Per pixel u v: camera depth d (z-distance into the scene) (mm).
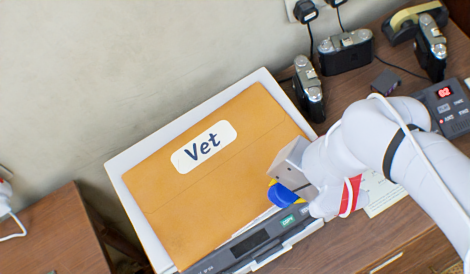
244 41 1182
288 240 1069
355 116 617
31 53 937
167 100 1222
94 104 1121
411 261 1317
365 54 1211
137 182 1071
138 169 1083
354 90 1230
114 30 987
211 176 1040
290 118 1054
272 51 1255
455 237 487
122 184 1087
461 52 1209
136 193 1061
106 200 1434
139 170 1082
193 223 1008
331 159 715
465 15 1292
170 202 1036
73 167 1255
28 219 1236
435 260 1497
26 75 971
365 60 1232
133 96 1158
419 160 545
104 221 1419
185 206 1026
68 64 1000
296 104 1249
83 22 938
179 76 1176
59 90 1041
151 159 1086
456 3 1302
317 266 1083
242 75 1276
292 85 1273
